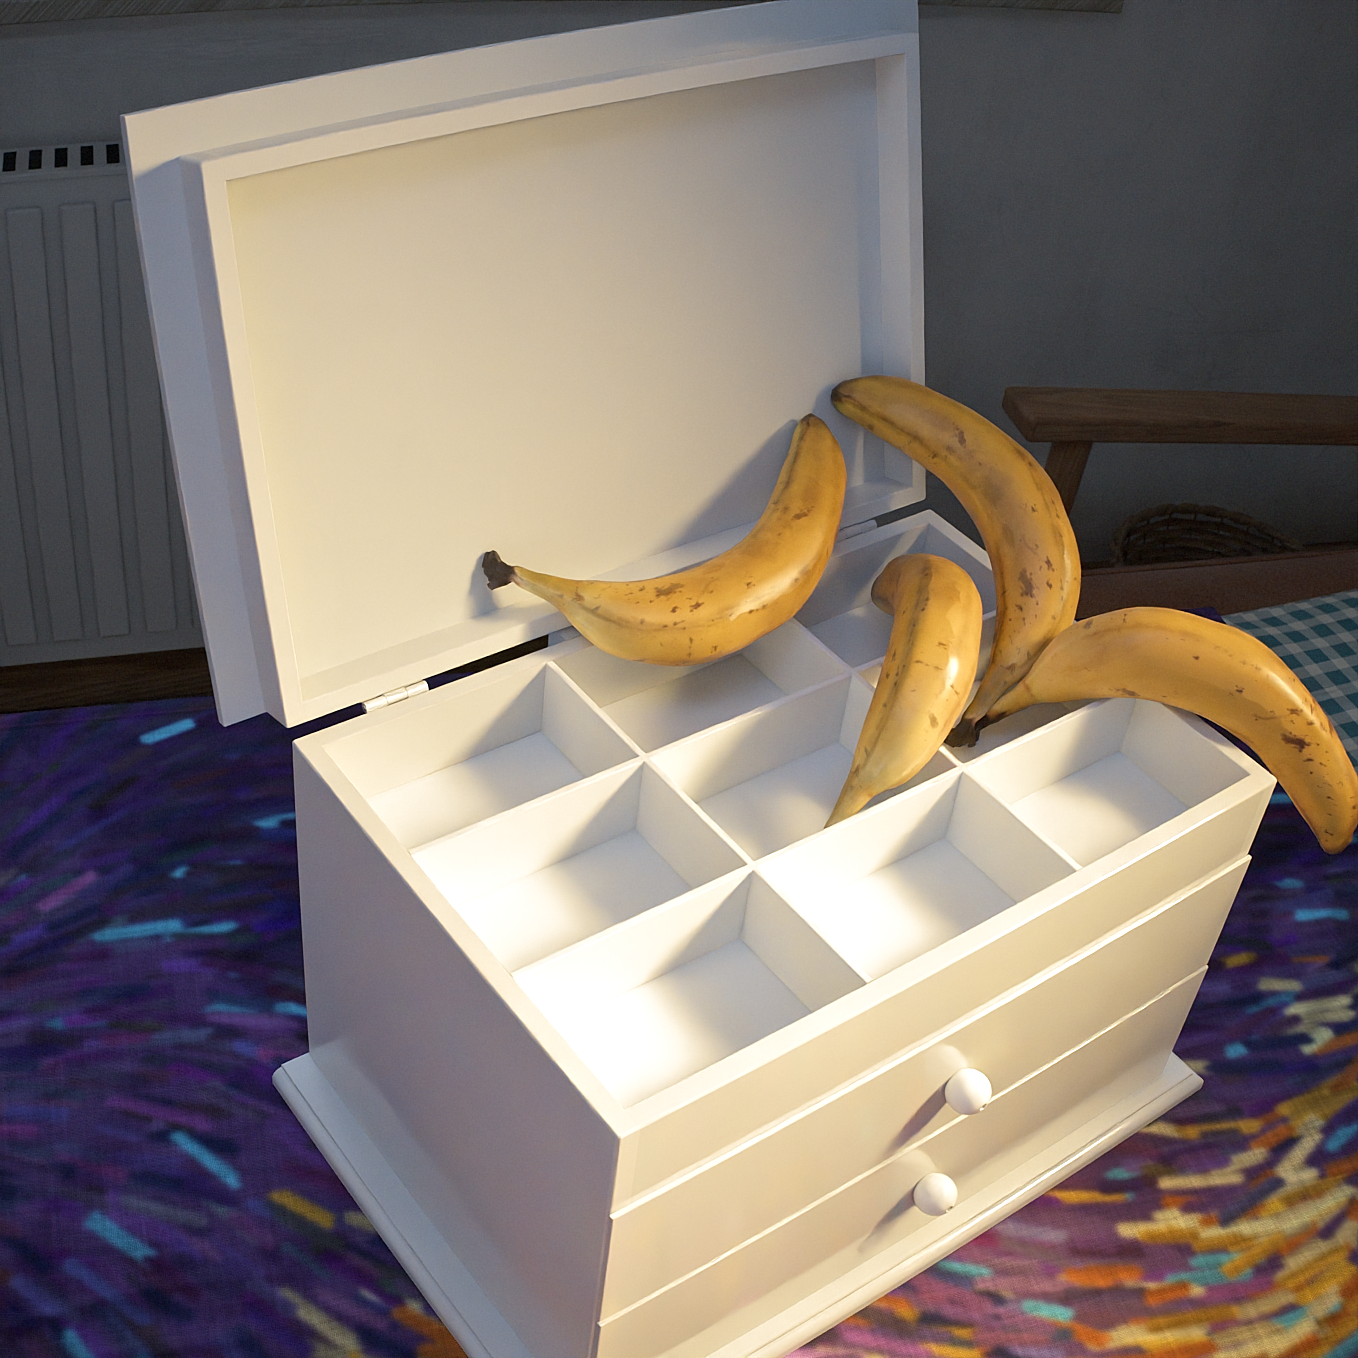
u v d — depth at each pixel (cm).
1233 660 68.3
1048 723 74.7
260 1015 77.9
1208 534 233.4
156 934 80.7
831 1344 68.3
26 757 88.3
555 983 58.9
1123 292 215.7
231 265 57.5
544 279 66.7
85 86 167.2
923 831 67.7
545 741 70.9
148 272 57.7
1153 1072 77.9
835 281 75.0
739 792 69.8
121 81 168.0
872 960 63.9
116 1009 77.1
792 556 70.9
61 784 87.2
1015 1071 68.1
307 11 168.9
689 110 67.9
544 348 67.8
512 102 61.4
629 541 73.2
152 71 168.2
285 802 87.9
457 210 63.6
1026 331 215.7
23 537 184.4
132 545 189.0
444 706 67.3
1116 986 69.4
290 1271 68.3
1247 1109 78.9
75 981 78.0
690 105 67.8
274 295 60.6
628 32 65.1
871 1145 63.9
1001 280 210.1
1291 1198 75.2
